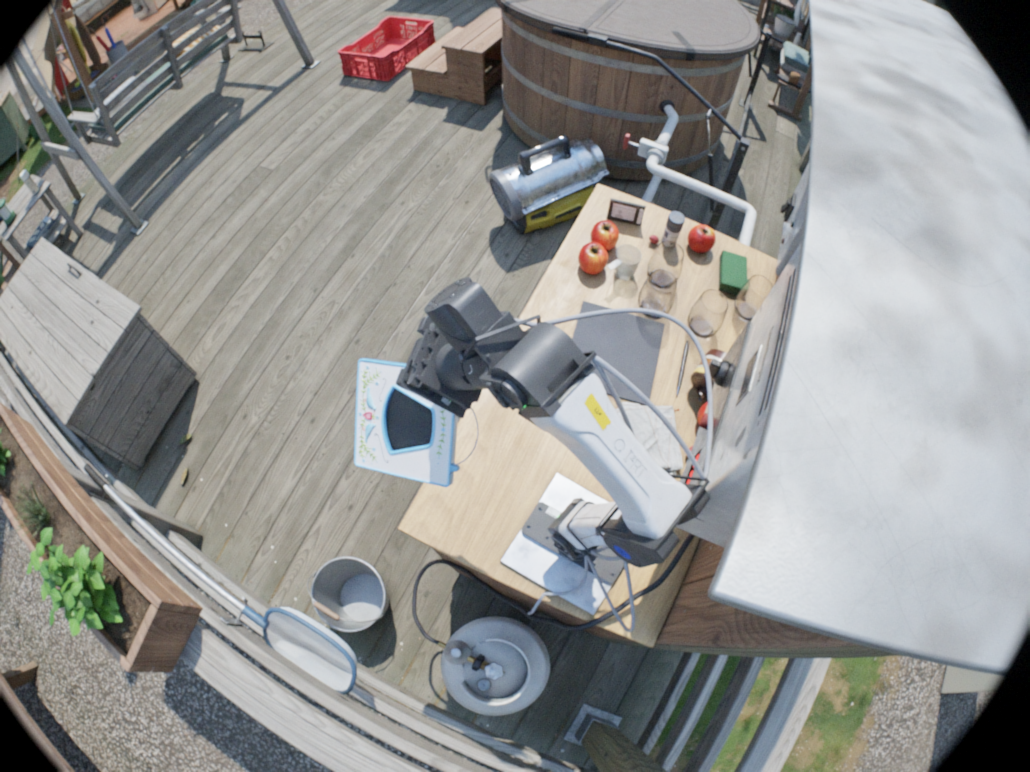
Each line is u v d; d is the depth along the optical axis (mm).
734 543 194
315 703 1547
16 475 800
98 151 3050
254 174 2677
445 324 533
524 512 1003
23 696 1359
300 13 3749
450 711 1547
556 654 1634
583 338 1158
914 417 195
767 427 216
